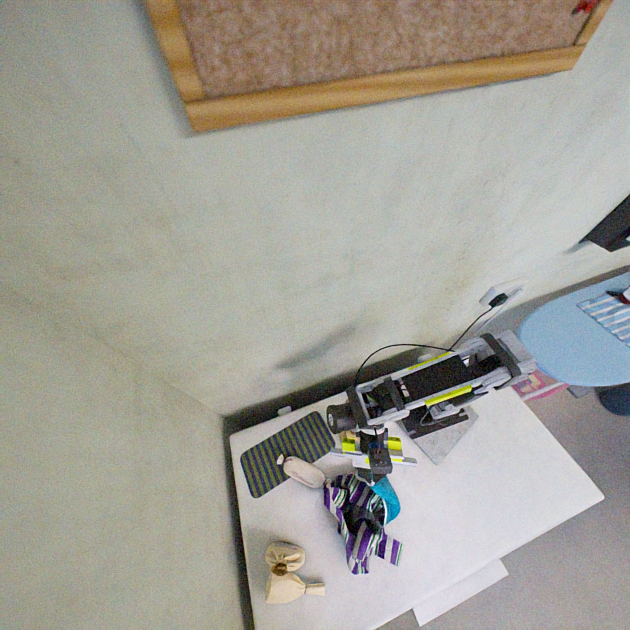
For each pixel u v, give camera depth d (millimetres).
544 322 928
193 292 395
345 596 555
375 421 434
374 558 590
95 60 186
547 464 686
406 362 1187
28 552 233
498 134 360
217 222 318
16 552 224
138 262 324
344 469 700
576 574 1134
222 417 885
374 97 256
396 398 433
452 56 255
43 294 314
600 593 1097
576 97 356
